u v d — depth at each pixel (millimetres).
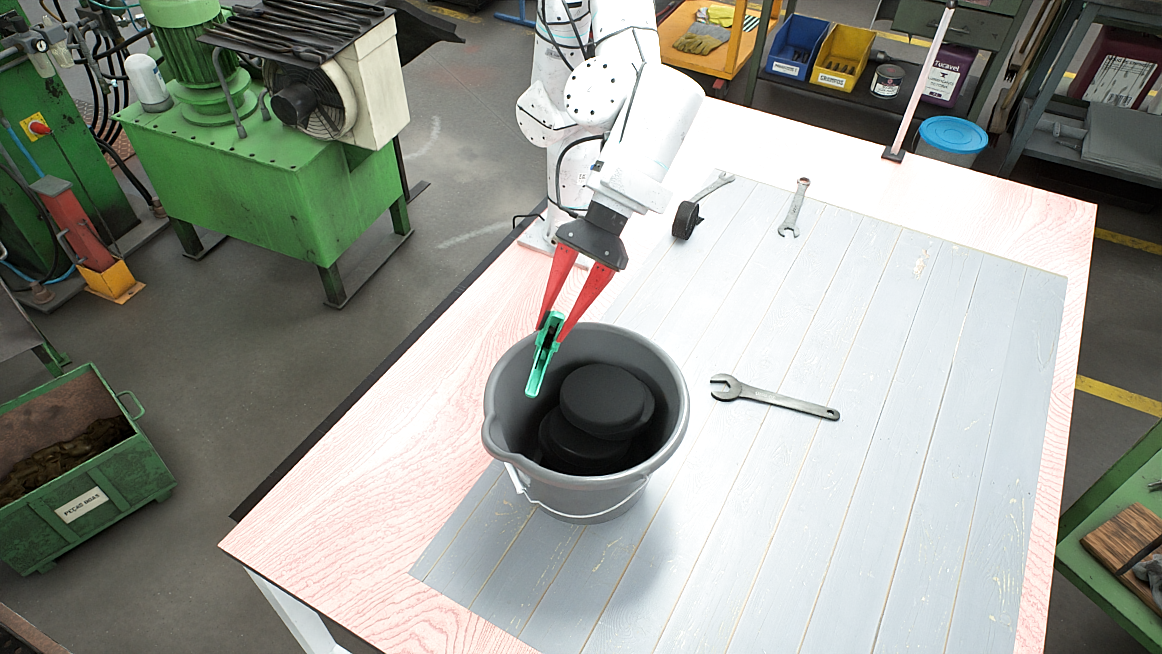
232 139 2394
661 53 3750
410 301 2779
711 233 1893
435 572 1254
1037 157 3225
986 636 1197
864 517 1340
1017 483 1396
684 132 1009
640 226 1909
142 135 2494
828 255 1841
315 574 1250
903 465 1418
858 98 3479
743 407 1508
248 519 1318
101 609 1962
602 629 1193
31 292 2743
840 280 1778
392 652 1164
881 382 1560
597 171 1014
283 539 1292
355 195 2622
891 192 2029
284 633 1926
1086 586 1623
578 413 1225
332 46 2023
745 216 1944
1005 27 2968
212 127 2441
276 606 1461
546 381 1375
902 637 1193
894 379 1566
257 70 2515
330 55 2011
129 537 2104
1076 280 1793
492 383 1228
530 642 1177
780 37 3676
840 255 1842
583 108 1038
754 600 1230
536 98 1488
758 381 1556
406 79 3934
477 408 1496
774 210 1964
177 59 2295
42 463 2159
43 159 2591
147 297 2769
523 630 1190
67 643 1902
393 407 1494
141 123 2449
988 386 1558
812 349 1622
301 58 1985
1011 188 2050
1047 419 1502
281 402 2442
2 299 1988
